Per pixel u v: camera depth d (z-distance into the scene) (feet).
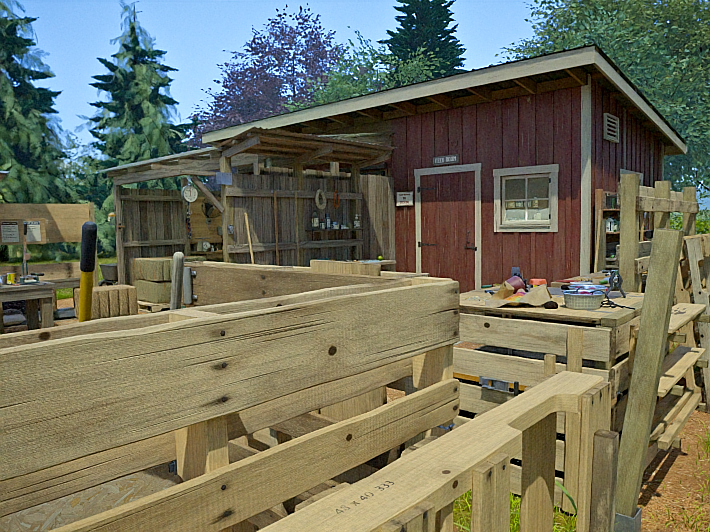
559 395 3.354
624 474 7.114
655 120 24.861
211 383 2.403
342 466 3.052
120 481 5.924
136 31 86.866
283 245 21.593
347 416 4.712
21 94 80.774
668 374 8.215
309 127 31.647
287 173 22.465
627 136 24.715
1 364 1.787
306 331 2.812
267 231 21.138
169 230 33.057
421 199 26.581
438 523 2.758
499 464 2.479
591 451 3.407
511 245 23.639
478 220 24.565
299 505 2.095
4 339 2.088
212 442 2.479
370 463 4.401
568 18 66.532
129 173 28.199
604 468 3.369
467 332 9.029
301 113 28.965
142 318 2.513
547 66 19.887
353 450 3.115
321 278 4.621
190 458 2.568
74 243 86.445
